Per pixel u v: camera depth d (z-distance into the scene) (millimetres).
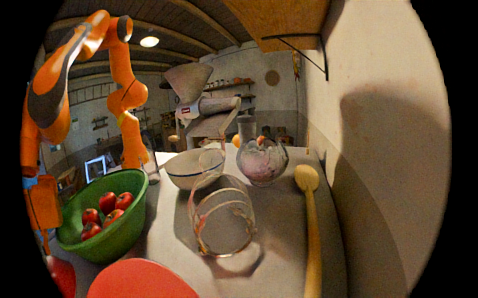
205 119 476
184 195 320
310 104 701
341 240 135
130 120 463
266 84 2605
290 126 2628
